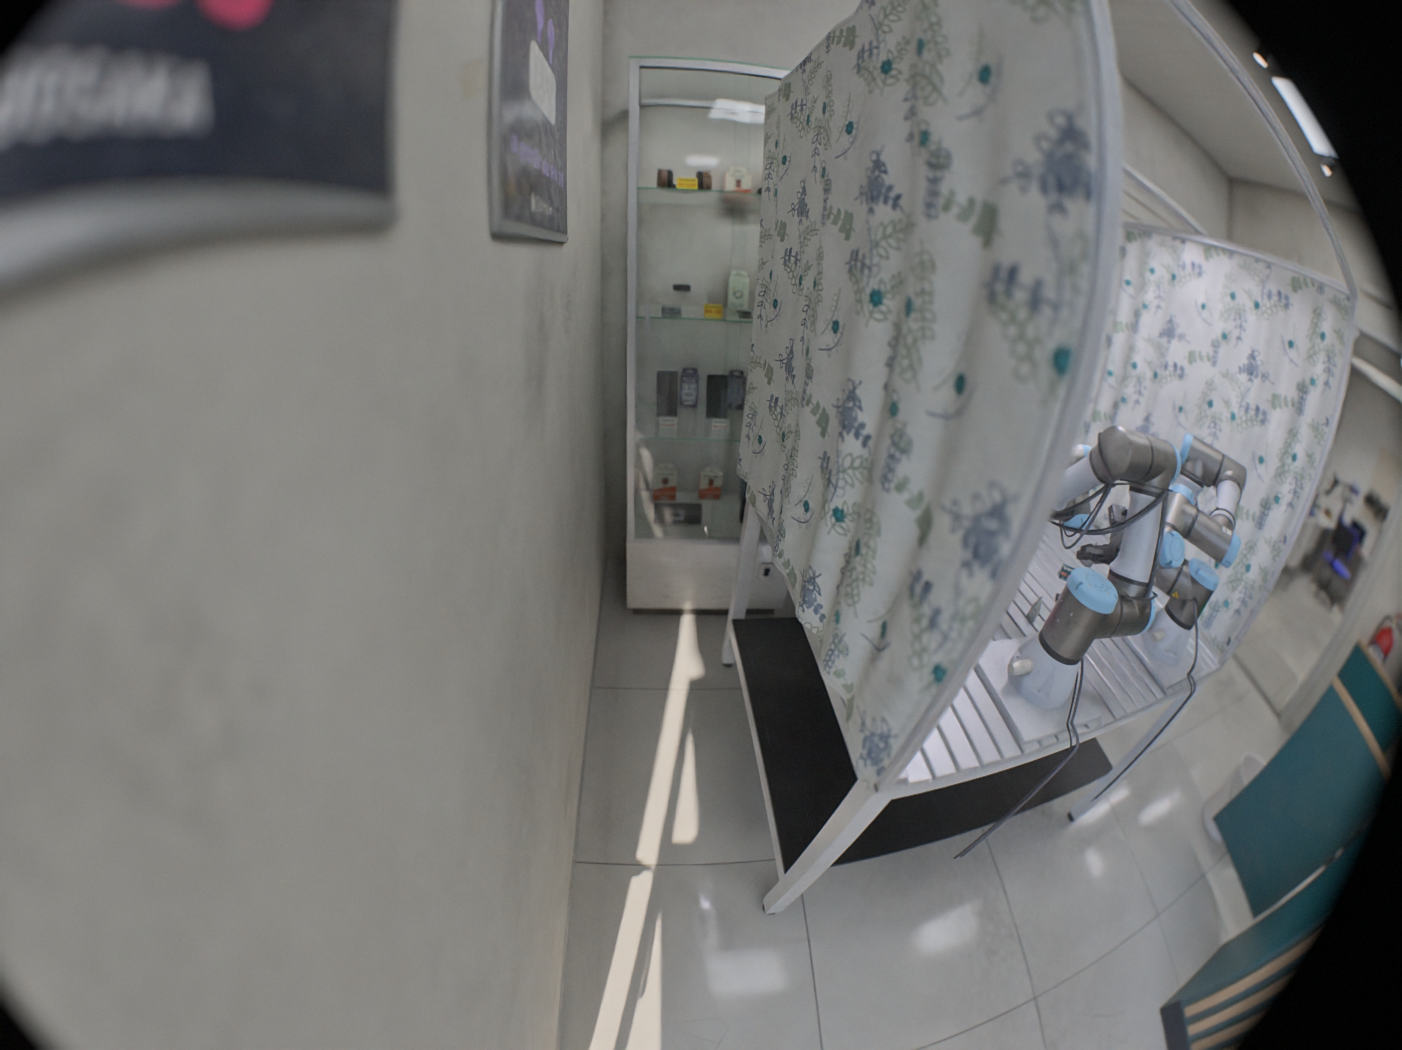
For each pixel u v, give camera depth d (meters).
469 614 0.406
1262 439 0.419
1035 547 0.301
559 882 0.790
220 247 0.107
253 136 0.094
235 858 0.109
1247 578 0.475
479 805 0.398
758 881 0.969
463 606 0.391
